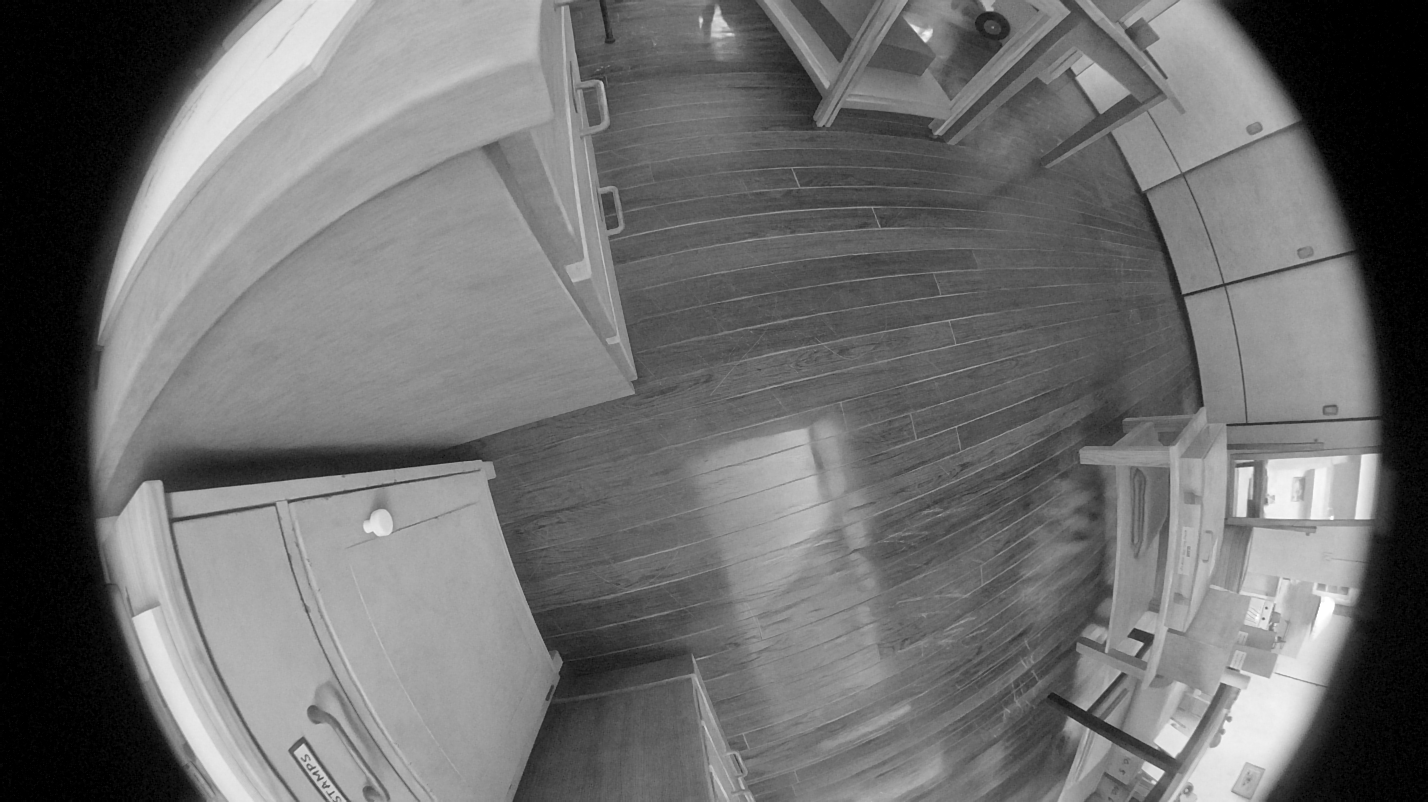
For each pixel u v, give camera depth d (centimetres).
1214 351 116.3
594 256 29.0
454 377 27.6
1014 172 102.5
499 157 9.5
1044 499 98.3
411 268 11.8
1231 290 90.6
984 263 96.1
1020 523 96.1
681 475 80.2
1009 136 104.2
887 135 92.3
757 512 82.7
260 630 11.4
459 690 35.3
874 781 87.2
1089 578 104.3
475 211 10.6
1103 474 105.7
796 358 84.9
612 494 77.8
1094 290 108.3
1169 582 63.2
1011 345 96.7
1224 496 60.5
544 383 41.3
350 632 22.1
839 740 85.2
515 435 74.6
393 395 25.0
